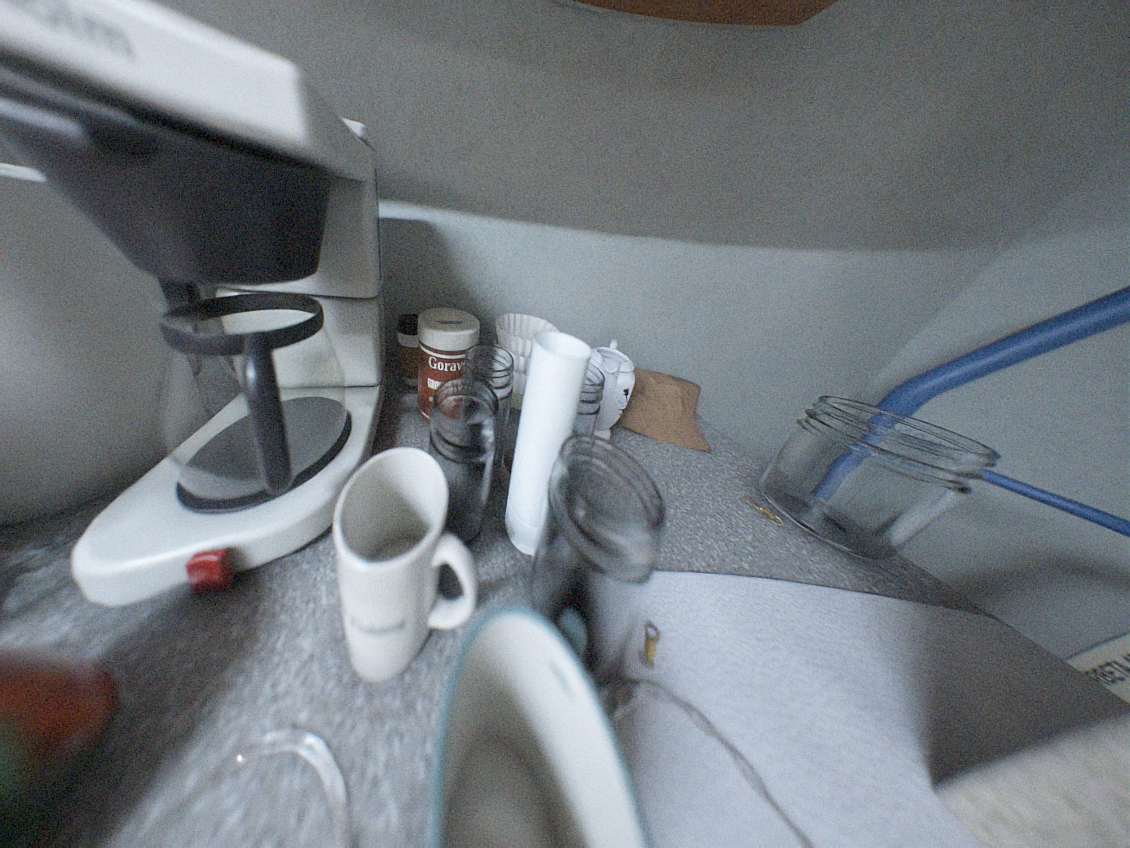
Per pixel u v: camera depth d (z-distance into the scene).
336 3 0.363
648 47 0.425
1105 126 0.573
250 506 0.226
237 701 0.179
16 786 0.138
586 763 0.127
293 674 0.185
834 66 0.479
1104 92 0.555
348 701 0.177
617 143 0.461
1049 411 0.604
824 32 0.461
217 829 0.154
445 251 0.479
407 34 0.379
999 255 0.636
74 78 0.136
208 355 0.197
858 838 0.183
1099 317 0.486
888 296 0.643
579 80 0.424
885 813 0.193
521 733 0.161
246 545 0.212
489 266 0.500
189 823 0.156
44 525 0.261
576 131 0.446
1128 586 0.578
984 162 0.568
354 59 0.380
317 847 0.149
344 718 0.173
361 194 0.295
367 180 0.295
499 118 0.424
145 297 0.274
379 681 0.184
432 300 0.506
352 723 0.172
